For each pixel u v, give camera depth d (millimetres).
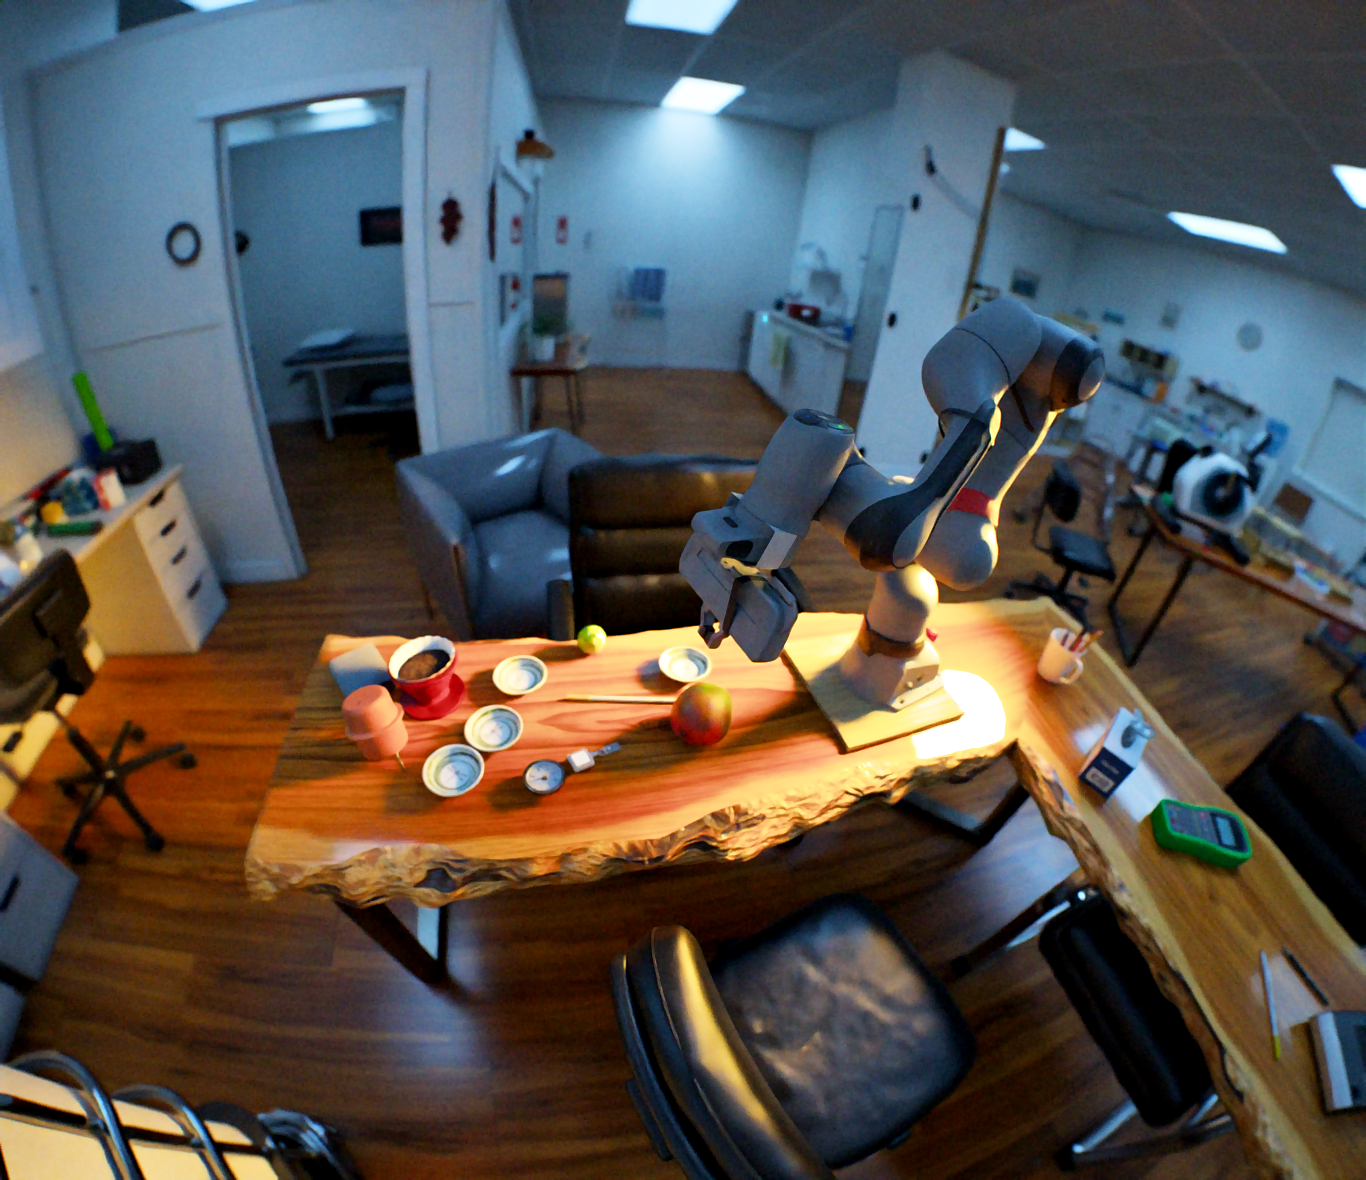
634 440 4072
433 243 1632
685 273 5641
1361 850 583
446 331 1839
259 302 3350
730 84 3590
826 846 1522
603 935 1233
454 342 1872
